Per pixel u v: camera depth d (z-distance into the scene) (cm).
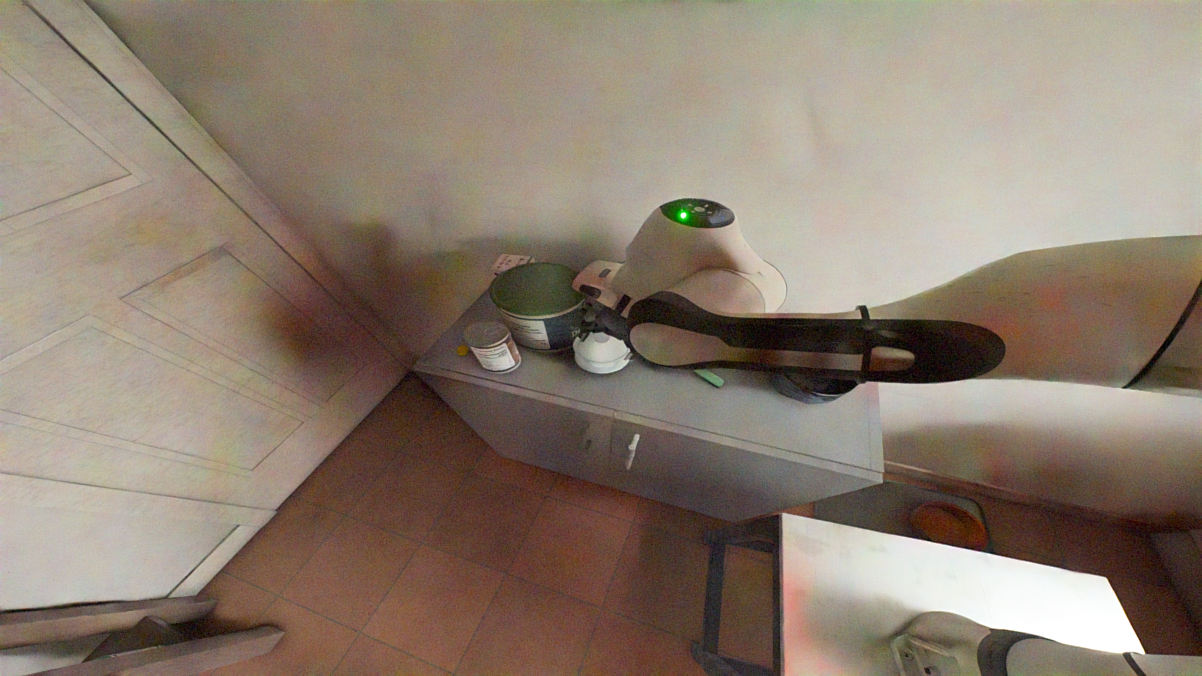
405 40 52.7
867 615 56.8
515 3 45.3
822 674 52.5
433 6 48.1
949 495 124.3
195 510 104.8
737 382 65.9
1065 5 33.8
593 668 99.0
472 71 53.8
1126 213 46.1
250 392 107.7
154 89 71.1
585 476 119.0
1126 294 18.5
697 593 109.3
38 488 75.5
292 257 105.3
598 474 109.7
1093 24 34.3
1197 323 17.2
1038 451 95.5
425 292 115.6
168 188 78.1
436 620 107.4
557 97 53.5
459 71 54.3
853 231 58.3
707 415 61.7
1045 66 37.4
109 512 87.3
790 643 54.9
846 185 52.6
